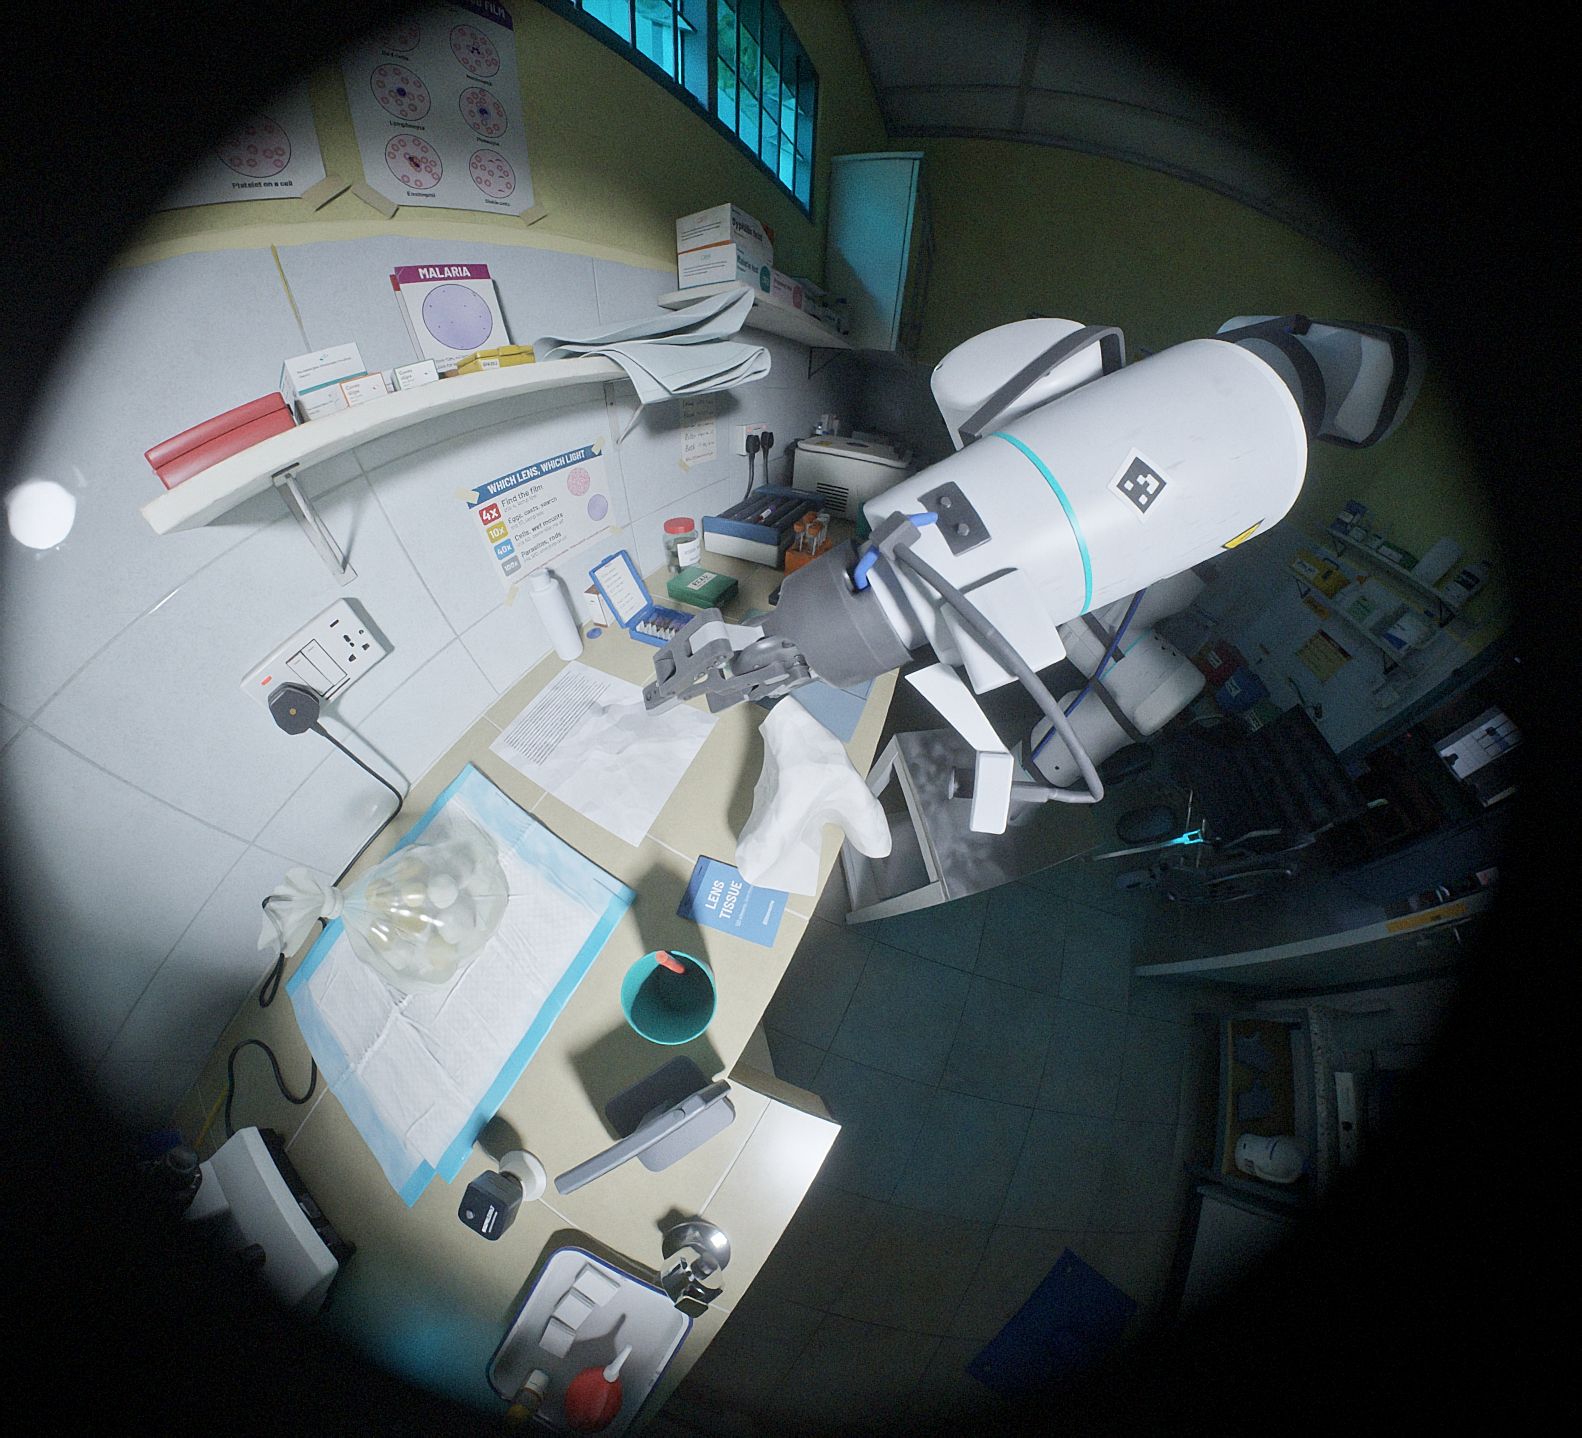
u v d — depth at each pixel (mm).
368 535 242
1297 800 409
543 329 285
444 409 205
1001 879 476
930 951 911
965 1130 495
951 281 933
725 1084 188
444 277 143
